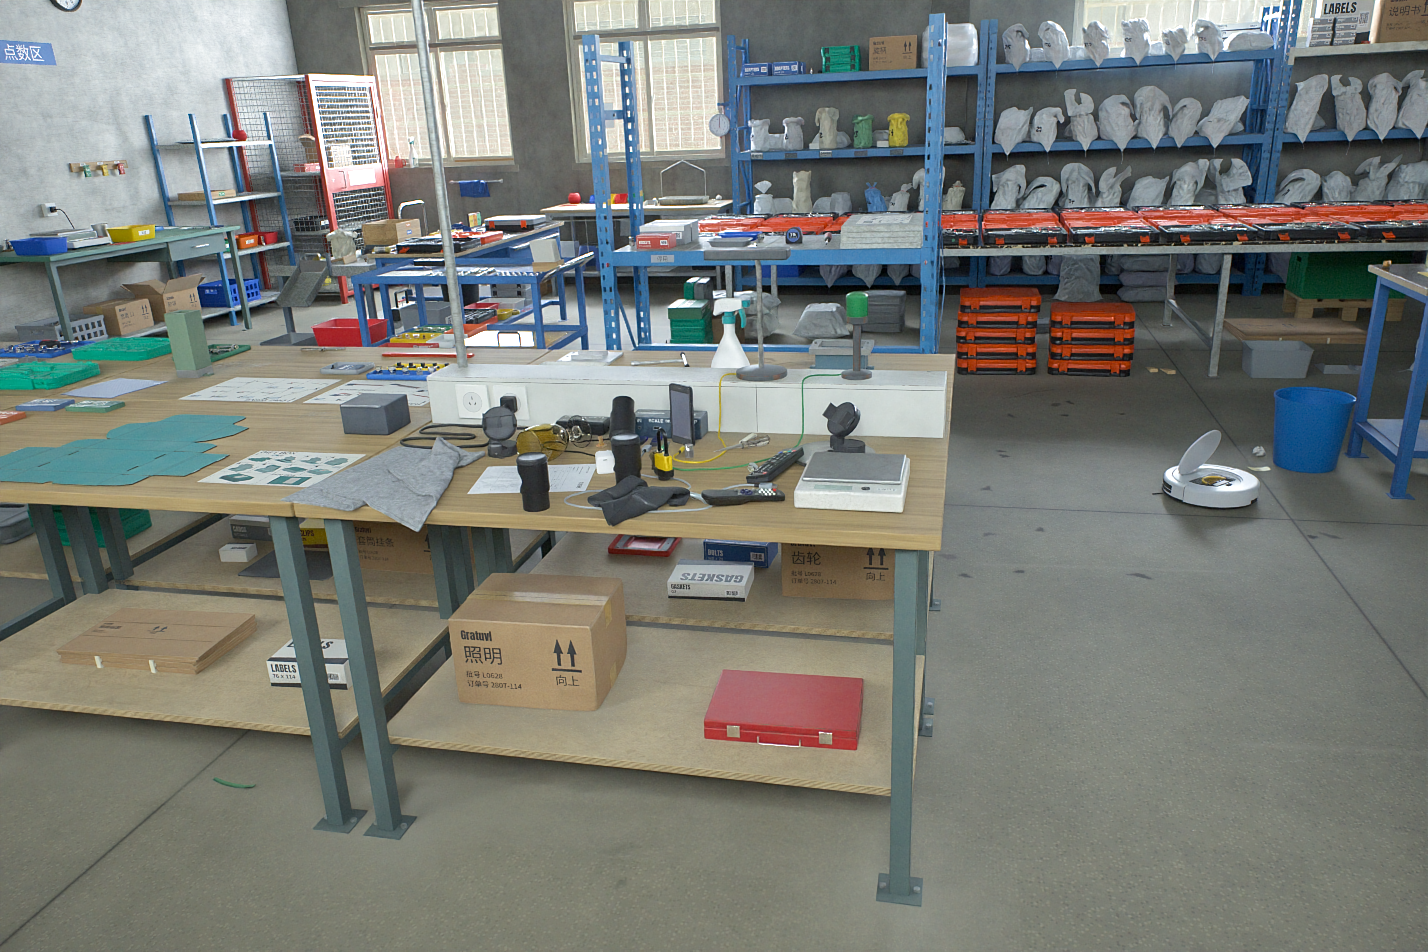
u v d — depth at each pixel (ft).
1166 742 8.403
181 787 8.355
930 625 10.420
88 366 10.628
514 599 8.043
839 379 7.725
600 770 8.332
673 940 6.599
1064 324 19.253
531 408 8.225
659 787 8.092
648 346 15.683
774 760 7.153
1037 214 21.962
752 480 6.759
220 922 6.921
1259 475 14.095
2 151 22.632
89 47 24.727
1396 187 24.719
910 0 27.772
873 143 28.189
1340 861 7.058
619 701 7.945
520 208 32.101
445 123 32.089
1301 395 14.533
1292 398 14.548
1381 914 6.602
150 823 7.940
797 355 10.285
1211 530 12.402
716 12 29.259
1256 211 21.047
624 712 7.800
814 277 28.557
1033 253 18.533
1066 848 7.266
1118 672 9.442
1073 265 26.123
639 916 6.807
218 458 7.759
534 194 31.853
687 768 7.120
